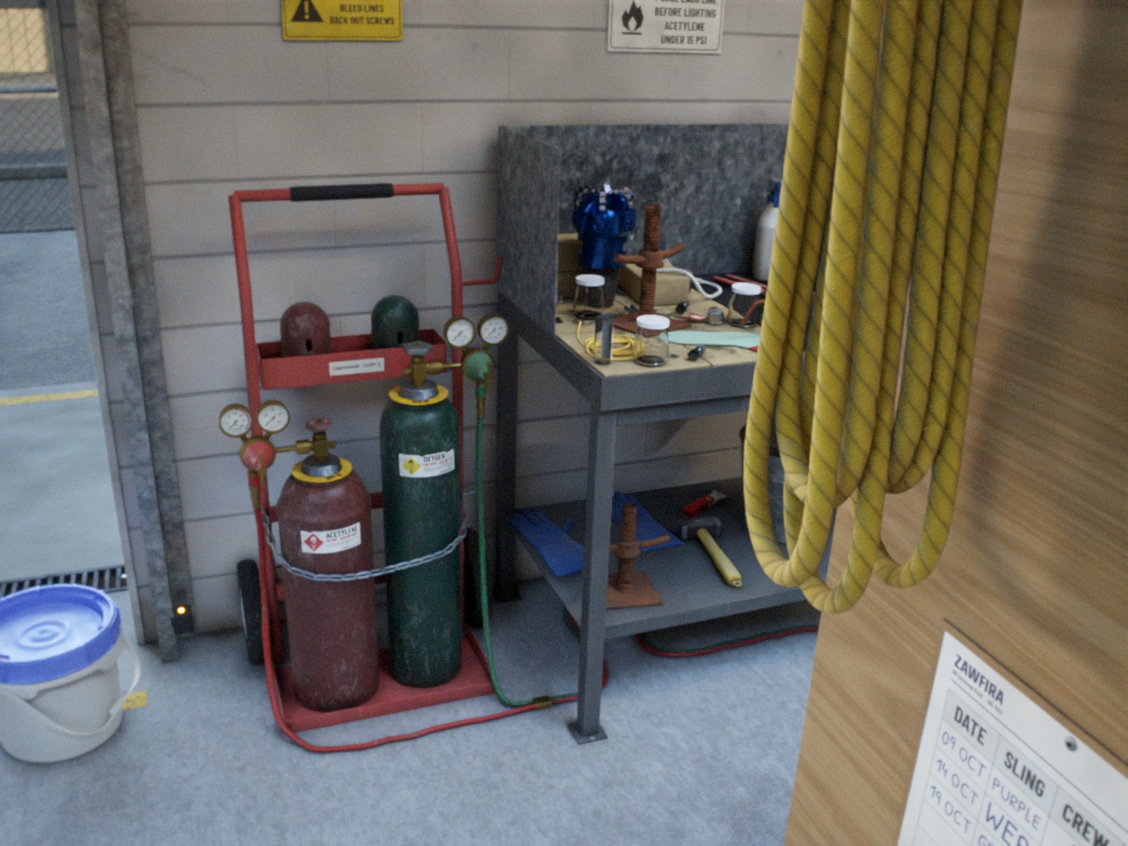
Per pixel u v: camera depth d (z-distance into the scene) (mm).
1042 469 491
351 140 2253
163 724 2238
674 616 2278
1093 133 440
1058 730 493
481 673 2450
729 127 2533
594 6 2335
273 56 2132
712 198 2589
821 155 476
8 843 1895
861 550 473
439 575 2282
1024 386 496
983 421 525
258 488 2129
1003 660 529
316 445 2125
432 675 2374
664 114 2495
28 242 6399
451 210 2272
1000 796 536
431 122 2301
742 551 2541
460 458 2411
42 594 2228
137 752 2150
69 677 2030
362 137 2259
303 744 2178
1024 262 487
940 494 478
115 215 2048
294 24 2119
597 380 1939
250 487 2124
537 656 2530
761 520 536
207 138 2145
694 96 2505
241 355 2342
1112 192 435
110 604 2184
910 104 410
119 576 2792
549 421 2697
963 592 553
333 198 2196
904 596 601
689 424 2861
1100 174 440
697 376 1992
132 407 2202
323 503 2106
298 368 2216
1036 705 506
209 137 2145
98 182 2014
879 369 436
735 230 2647
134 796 2030
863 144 406
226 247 2241
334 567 2151
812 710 709
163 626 2416
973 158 422
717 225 2623
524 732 2264
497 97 2334
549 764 2171
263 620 2221
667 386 1976
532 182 2151
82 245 2129
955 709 564
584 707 2217
